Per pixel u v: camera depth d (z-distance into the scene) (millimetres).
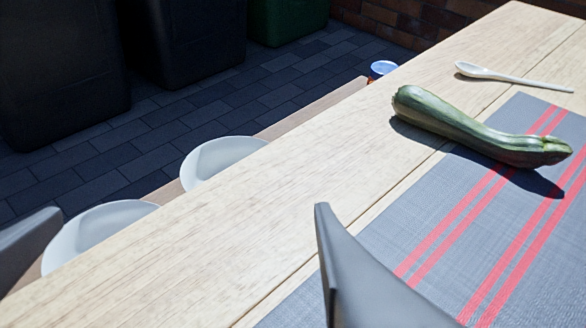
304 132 444
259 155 413
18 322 278
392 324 70
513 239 342
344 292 81
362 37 2297
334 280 87
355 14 2339
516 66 569
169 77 1770
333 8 2427
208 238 335
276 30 2088
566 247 338
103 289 298
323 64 2053
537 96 513
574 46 622
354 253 96
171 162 1482
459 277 313
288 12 2077
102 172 1433
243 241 334
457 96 507
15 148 1472
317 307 291
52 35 1338
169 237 335
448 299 299
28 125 1433
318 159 412
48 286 299
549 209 369
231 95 1819
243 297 297
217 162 746
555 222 357
